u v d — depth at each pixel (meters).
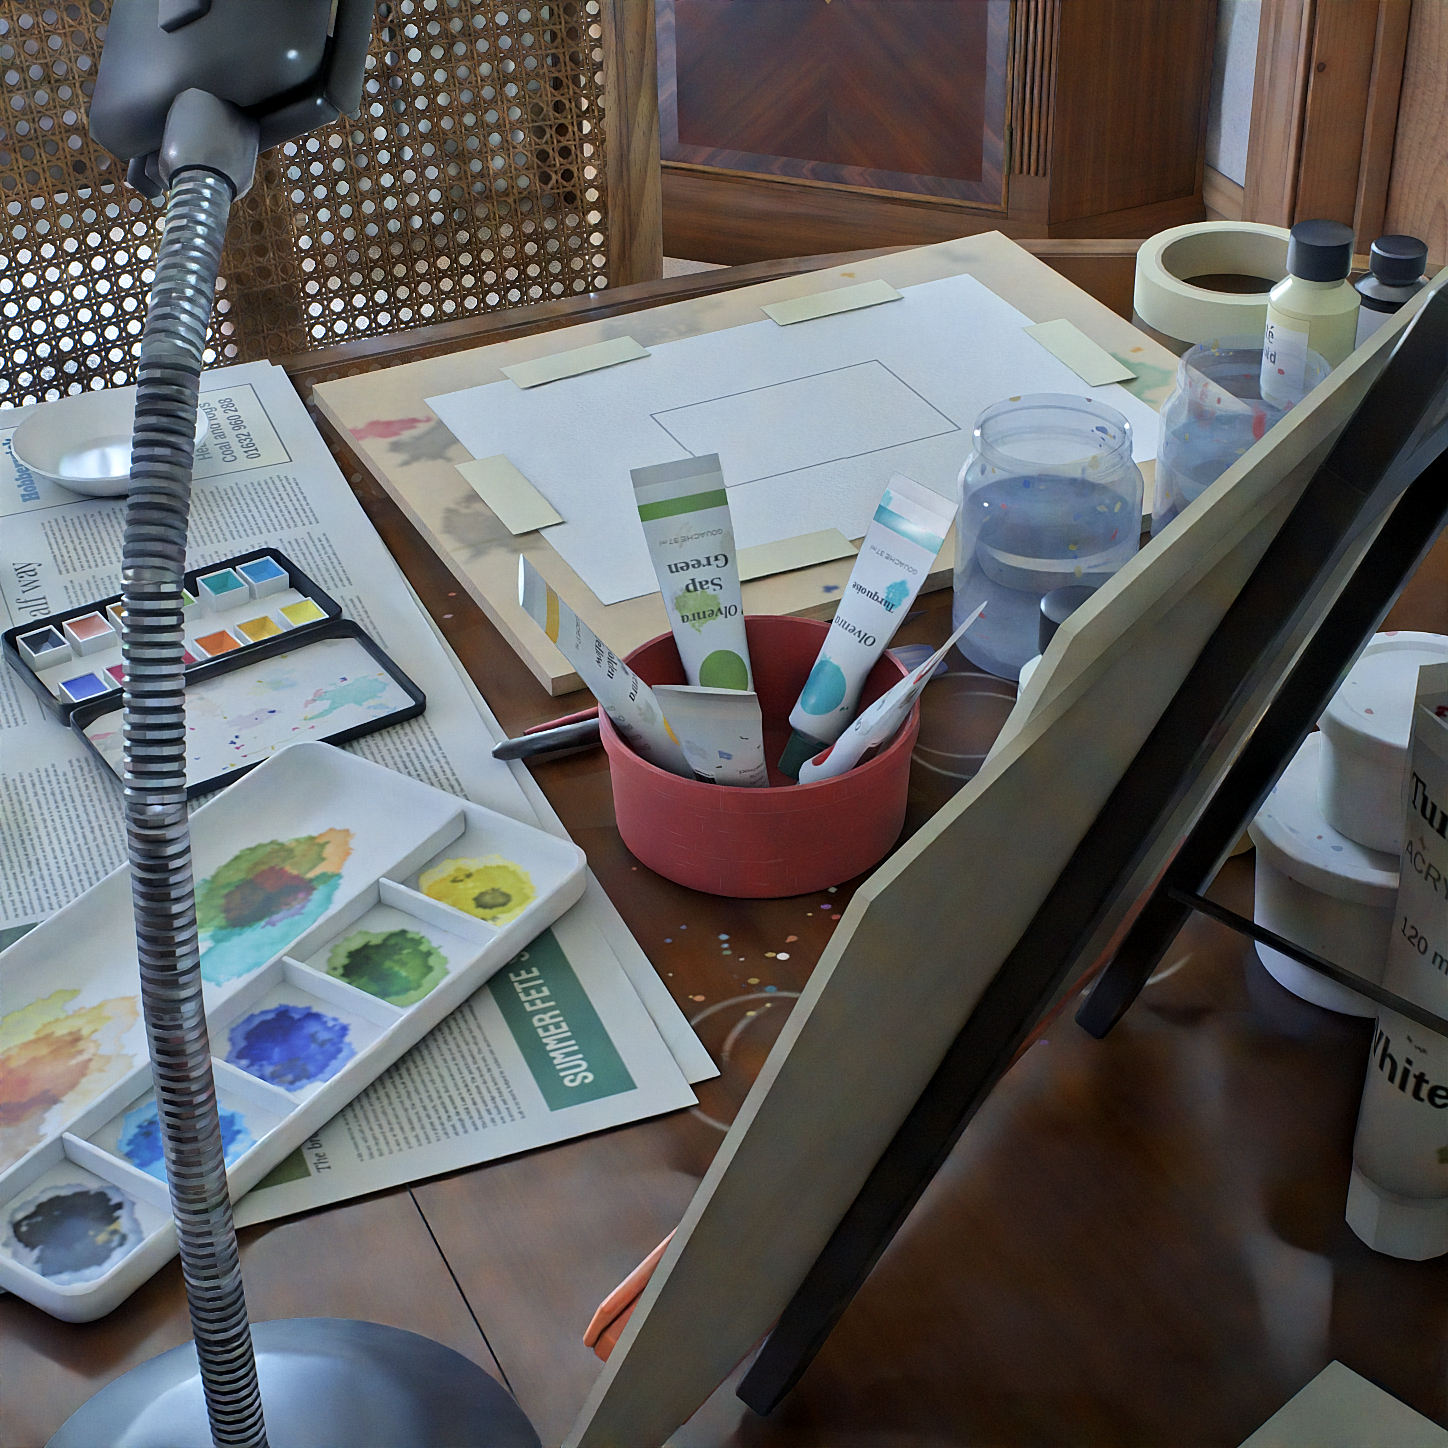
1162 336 1.360
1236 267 1.417
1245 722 0.787
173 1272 0.837
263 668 1.105
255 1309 0.824
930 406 1.281
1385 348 0.555
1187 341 1.355
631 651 1.030
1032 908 0.638
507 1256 0.841
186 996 0.619
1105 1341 0.808
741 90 3.075
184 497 0.603
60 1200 0.857
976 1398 0.790
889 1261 0.836
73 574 1.182
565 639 0.968
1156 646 0.530
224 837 1.012
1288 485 0.550
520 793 1.041
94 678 1.092
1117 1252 0.838
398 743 1.069
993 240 1.437
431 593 1.167
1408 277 1.309
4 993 0.938
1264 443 0.514
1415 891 0.785
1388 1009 0.804
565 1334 0.814
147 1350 0.811
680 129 3.128
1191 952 0.958
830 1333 0.812
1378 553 0.738
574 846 0.983
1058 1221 0.849
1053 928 0.649
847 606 1.025
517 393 1.299
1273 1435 0.754
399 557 1.193
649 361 1.325
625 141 1.518
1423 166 2.922
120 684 1.089
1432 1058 0.791
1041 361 1.318
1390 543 0.734
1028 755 0.482
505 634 1.135
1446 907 0.772
